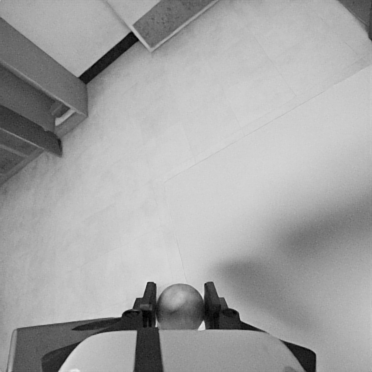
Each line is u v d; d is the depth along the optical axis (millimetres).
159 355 101
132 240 1501
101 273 1538
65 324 572
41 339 525
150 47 2028
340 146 379
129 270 1438
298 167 400
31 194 2292
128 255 1479
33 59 1959
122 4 1736
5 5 1827
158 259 1364
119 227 1591
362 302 306
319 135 400
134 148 1774
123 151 1825
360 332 298
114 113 2049
